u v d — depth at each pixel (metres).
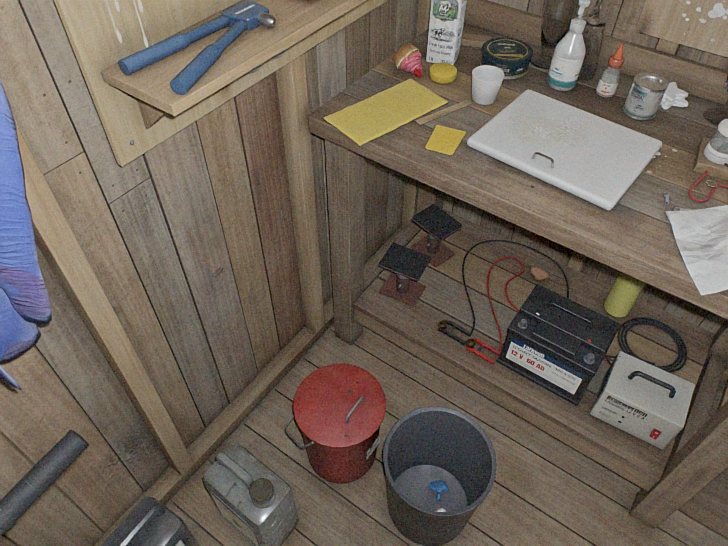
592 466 1.660
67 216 0.960
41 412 1.109
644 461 1.441
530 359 1.539
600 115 1.291
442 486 1.575
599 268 1.918
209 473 1.388
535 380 1.578
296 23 0.927
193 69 0.791
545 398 1.555
